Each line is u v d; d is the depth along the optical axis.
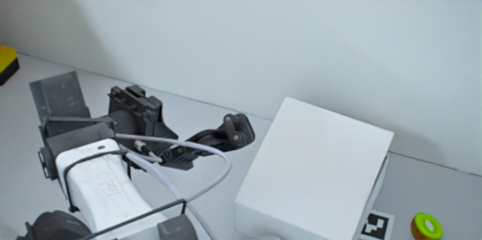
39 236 0.800
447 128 1.215
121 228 0.561
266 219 1.084
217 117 1.353
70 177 0.664
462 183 1.245
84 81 1.421
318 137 1.128
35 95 0.778
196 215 0.592
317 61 1.218
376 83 1.204
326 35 1.174
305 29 1.181
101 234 0.549
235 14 1.212
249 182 1.103
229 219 1.161
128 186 0.623
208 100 1.379
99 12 1.323
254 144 1.300
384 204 1.200
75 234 0.812
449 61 1.123
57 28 1.393
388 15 1.106
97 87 1.408
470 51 1.097
